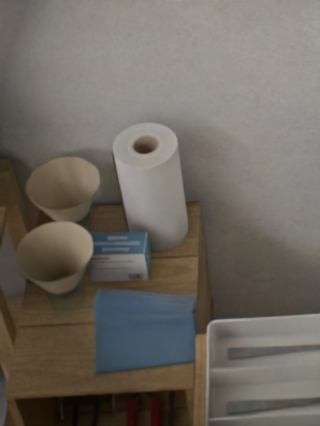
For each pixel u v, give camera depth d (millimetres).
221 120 1810
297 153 1881
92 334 1715
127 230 1852
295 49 1701
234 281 2150
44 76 1715
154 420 1908
